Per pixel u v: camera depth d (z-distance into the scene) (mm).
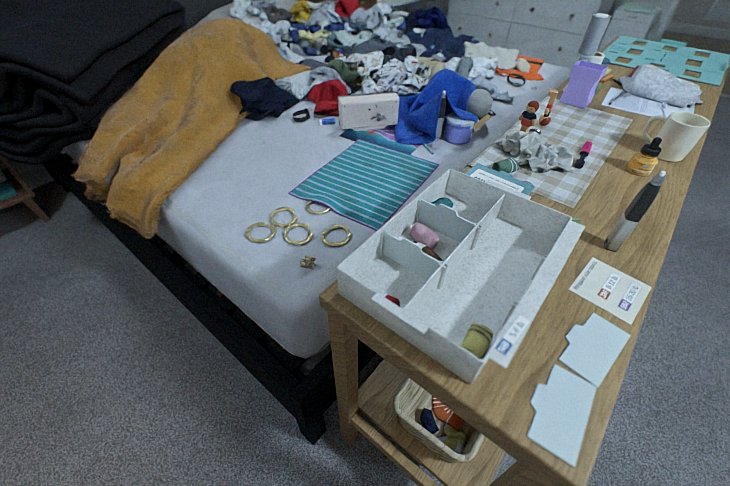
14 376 1266
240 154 1216
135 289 1539
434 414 935
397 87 1477
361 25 2107
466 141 1258
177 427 1145
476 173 795
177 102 1342
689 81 1249
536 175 845
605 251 670
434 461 865
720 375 1262
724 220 1844
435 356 508
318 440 1117
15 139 1314
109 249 1709
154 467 1067
